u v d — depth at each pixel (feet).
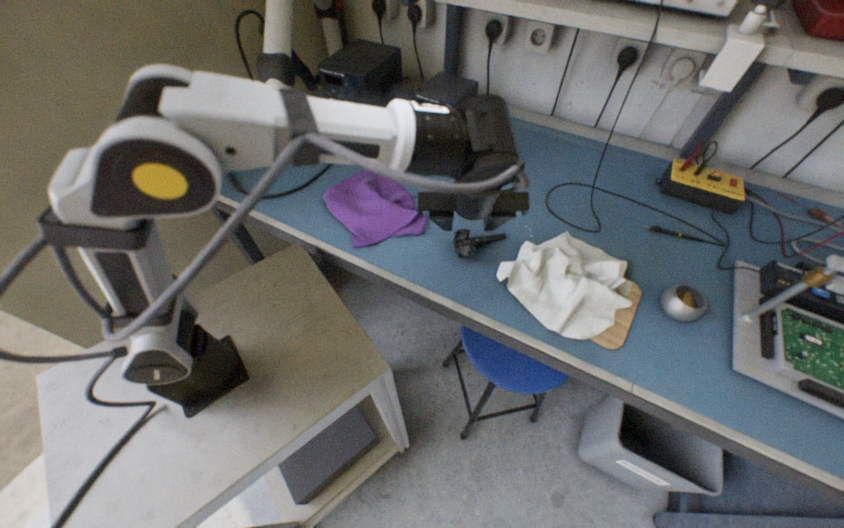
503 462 3.906
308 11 3.428
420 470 3.846
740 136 2.724
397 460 3.903
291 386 1.593
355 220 2.284
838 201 2.562
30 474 3.770
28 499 3.633
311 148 0.764
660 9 1.674
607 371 1.736
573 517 3.606
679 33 1.673
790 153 2.651
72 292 2.539
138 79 0.731
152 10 2.320
